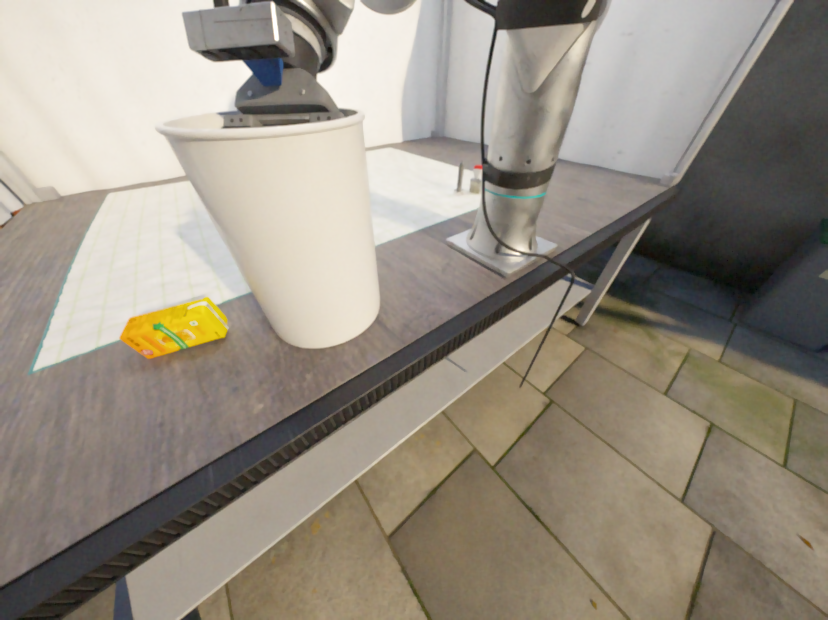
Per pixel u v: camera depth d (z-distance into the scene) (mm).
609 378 1169
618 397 1100
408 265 551
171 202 852
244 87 277
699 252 1690
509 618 658
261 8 204
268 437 294
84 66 816
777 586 692
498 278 511
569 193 864
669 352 1272
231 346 391
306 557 747
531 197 470
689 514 807
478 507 828
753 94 1305
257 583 710
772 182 1367
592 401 1088
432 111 1598
